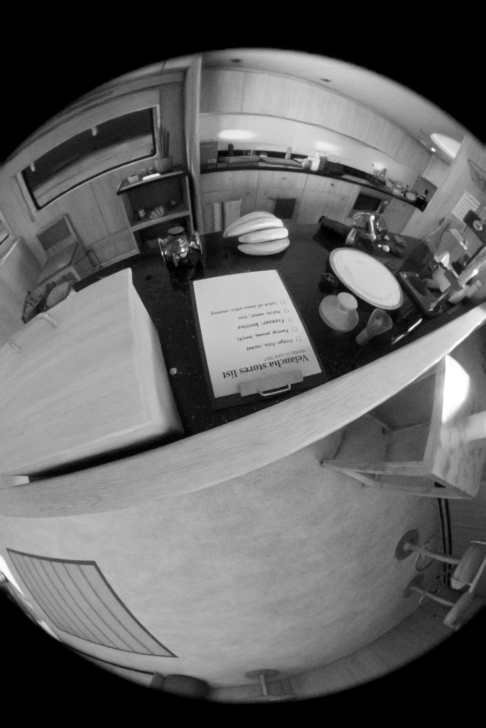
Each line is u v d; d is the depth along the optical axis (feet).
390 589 2.506
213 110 1.723
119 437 0.576
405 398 4.547
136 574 2.533
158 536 3.025
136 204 4.120
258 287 1.481
